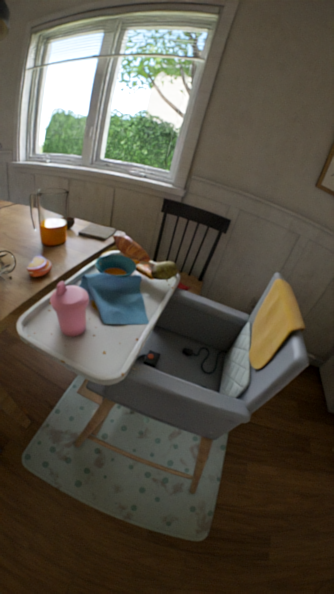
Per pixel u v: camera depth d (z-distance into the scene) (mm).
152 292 606
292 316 352
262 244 1216
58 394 960
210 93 795
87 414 927
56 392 964
